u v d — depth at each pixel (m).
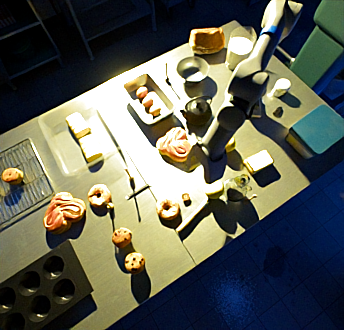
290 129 0.843
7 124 2.048
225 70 1.062
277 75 1.043
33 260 0.771
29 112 2.091
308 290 1.491
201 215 0.813
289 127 0.939
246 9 2.540
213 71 1.062
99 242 0.788
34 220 0.822
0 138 0.956
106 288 0.733
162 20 2.509
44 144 0.940
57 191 0.861
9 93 2.181
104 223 0.812
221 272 1.547
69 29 2.496
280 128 0.938
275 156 0.891
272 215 1.681
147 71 0.988
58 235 0.800
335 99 1.299
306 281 1.511
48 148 0.932
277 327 1.420
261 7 2.546
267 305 1.466
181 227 0.779
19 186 0.873
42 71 2.276
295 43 2.326
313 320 1.429
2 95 2.174
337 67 1.028
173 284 1.527
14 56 2.037
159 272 0.747
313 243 1.600
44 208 0.838
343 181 1.764
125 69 2.254
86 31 2.155
